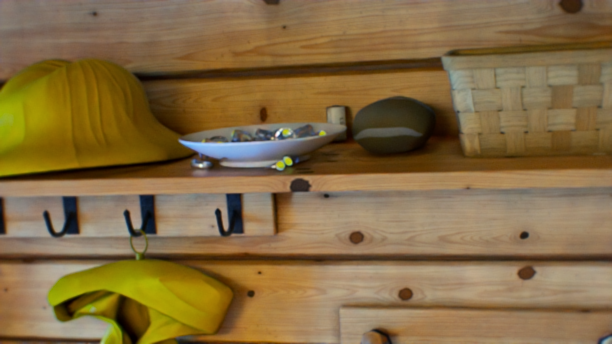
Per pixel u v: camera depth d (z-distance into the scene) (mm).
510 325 1263
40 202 1401
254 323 1375
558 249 1246
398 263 1308
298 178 990
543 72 990
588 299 1250
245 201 1322
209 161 1138
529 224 1249
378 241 1304
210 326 1299
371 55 1258
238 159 1052
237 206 1323
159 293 1275
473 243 1272
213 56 1312
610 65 974
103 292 1345
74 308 1355
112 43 1345
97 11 1341
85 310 1306
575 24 1187
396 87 1258
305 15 1269
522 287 1268
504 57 990
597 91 987
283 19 1277
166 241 1383
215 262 1376
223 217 1334
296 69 1304
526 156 1022
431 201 1275
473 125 1026
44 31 1367
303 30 1274
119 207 1371
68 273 1434
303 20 1271
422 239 1289
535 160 989
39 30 1368
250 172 1027
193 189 1021
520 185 935
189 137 1137
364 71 1270
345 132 1249
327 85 1280
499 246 1265
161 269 1293
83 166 1053
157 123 1212
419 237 1289
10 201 1413
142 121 1166
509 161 993
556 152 1018
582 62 977
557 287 1257
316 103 1289
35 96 1096
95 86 1118
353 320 1317
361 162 1052
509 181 937
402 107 1094
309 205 1319
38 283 1450
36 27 1369
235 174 1019
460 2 1217
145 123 1170
